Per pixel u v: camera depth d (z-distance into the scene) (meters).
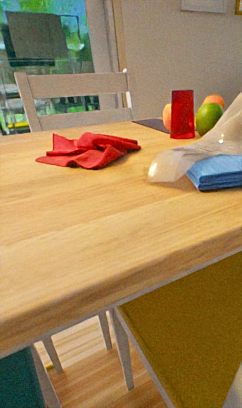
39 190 0.375
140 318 0.516
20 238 0.258
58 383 0.902
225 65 2.331
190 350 0.452
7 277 0.206
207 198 0.322
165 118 0.712
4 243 0.251
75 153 0.546
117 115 1.080
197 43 2.113
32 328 0.182
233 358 0.432
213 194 0.332
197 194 0.334
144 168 0.445
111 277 0.202
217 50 2.229
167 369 0.426
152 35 1.914
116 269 0.208
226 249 0.262
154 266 0.219
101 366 0.949
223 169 0.340
